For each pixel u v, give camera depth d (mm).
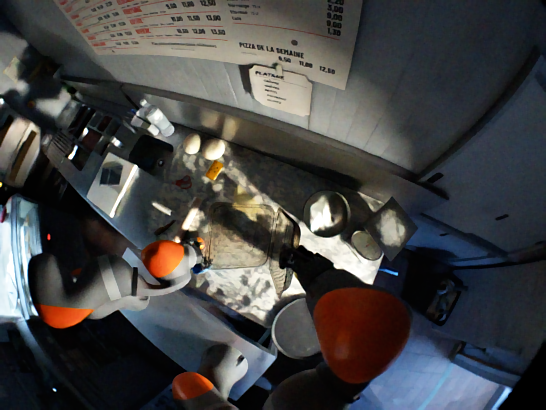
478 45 174
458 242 885
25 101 1400
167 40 655
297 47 474
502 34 103
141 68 950
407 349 1121
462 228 702
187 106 1033
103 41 797
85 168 1418
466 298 847
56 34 879
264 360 785
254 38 509
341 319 212
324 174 999
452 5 158
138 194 1224
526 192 242
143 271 1072
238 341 848
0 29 752
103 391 800
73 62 1233
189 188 1165
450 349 903
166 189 1194
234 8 435
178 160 1246
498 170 323
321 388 204
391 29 300
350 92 532
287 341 783
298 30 423
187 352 860
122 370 1168
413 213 839
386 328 162
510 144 236
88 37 799
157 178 1234
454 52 234
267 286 905
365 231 767
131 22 611
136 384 1085
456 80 280
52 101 1715
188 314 943
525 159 203
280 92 672
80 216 2384
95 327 1640
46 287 349
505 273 522
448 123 387
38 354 724
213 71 751
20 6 594
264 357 792
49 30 848
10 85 1160
